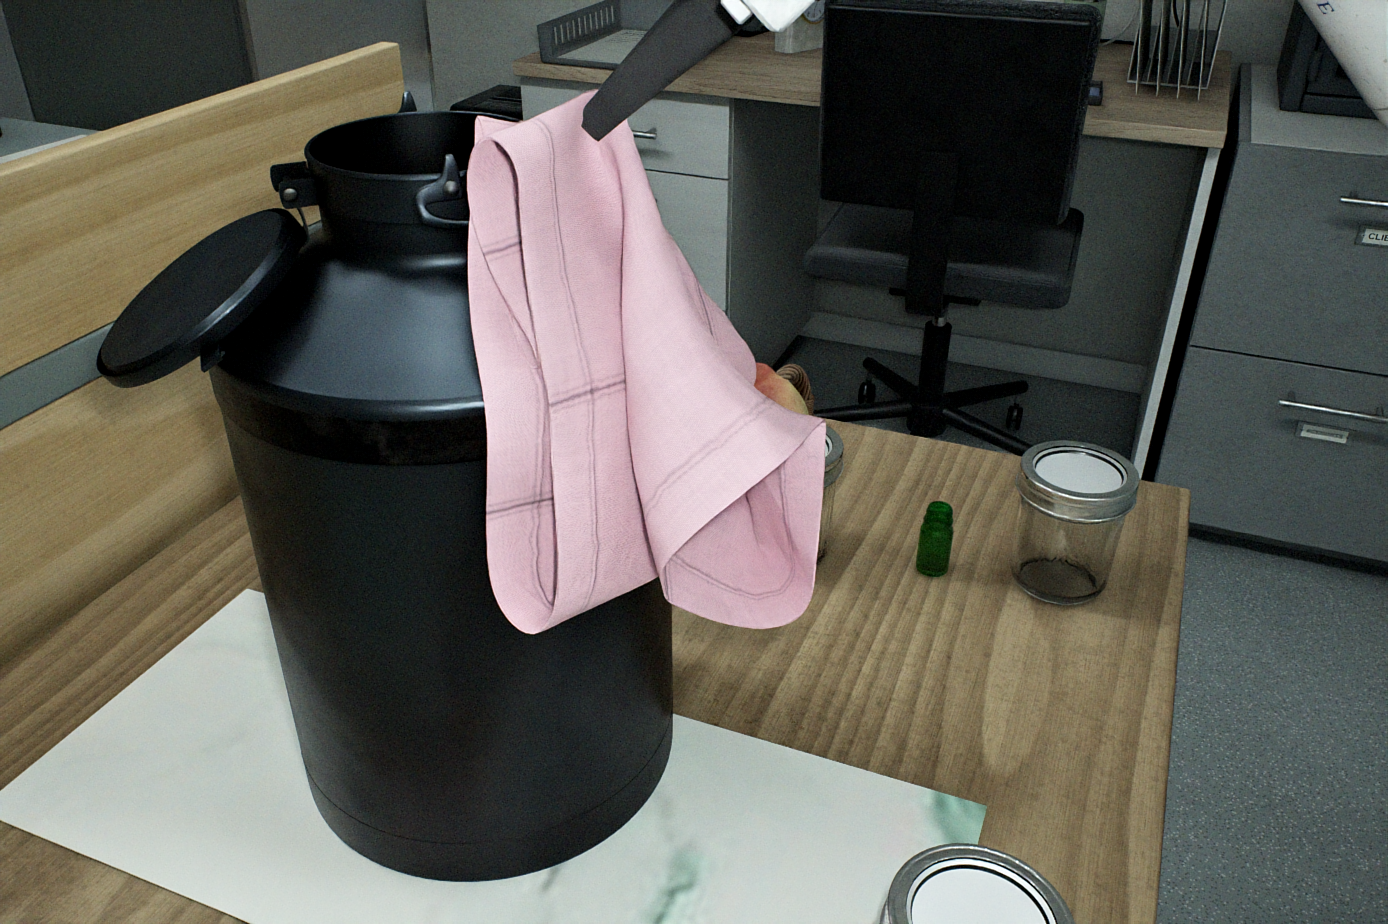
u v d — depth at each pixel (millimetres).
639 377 443
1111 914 552
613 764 564
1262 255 1809
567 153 432
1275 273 1815
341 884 564
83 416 737
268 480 468
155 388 788
